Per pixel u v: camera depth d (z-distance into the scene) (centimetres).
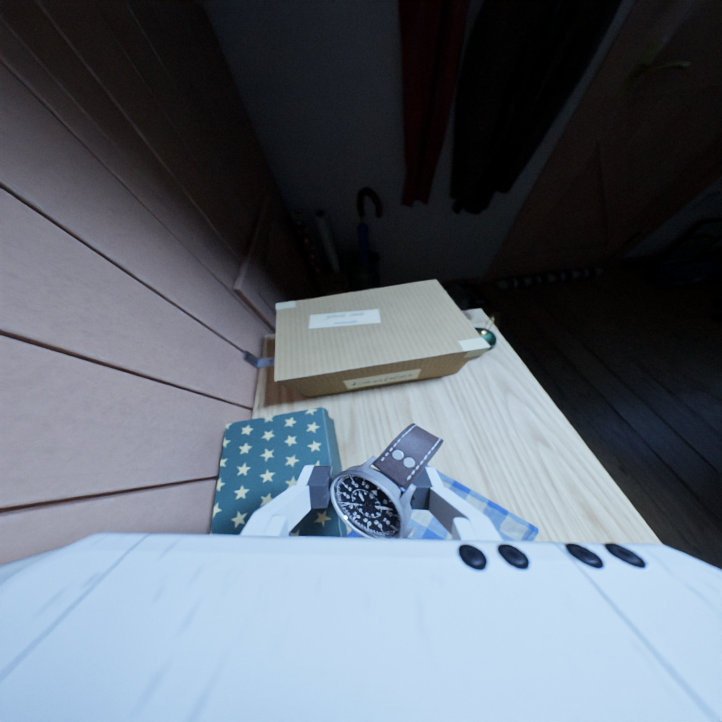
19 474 12.6
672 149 96.9
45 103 17.8
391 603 5.3
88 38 22.5
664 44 68.4
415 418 32.9
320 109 73.3
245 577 5.9
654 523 74.9
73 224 17.8
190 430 24.4
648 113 84.7
